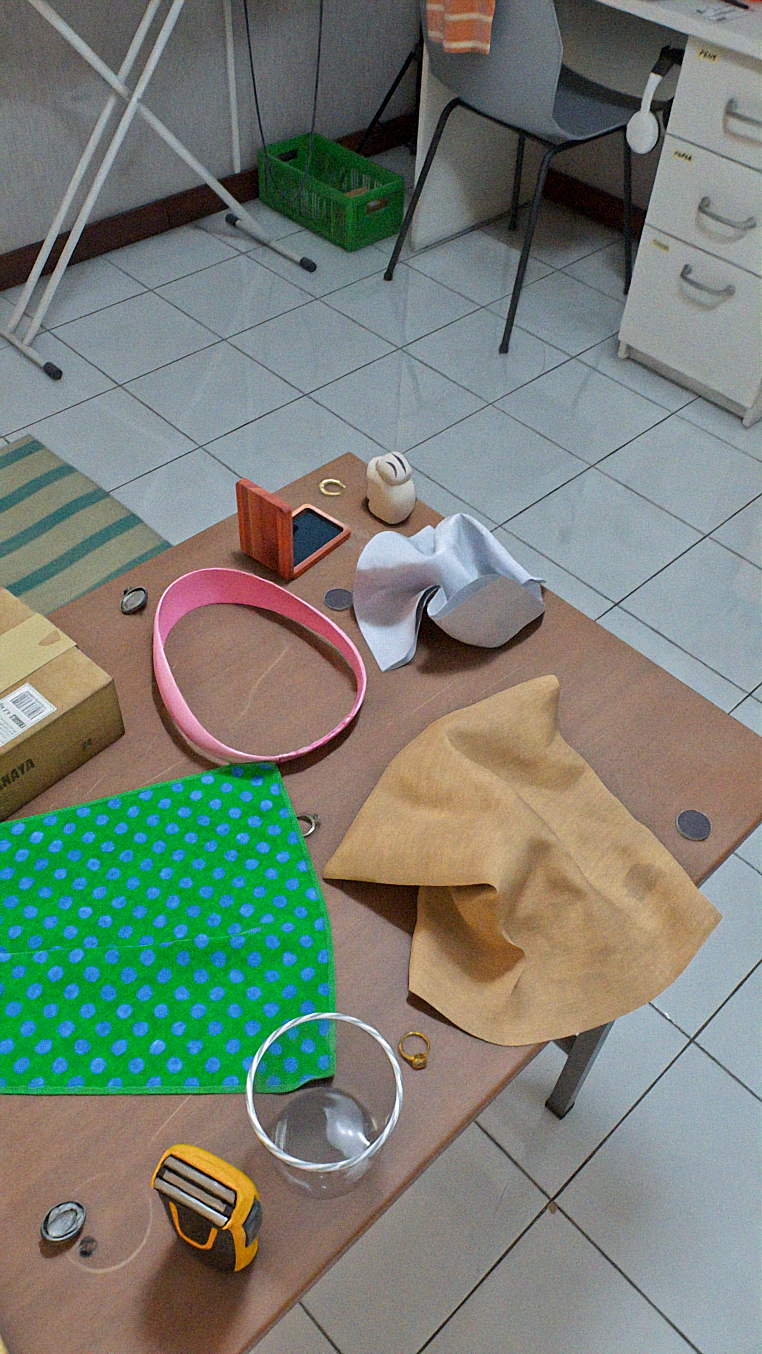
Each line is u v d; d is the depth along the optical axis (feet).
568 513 7.181
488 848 2.246
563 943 2.368
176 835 2.572
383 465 3.228
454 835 2.324
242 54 9.069
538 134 9.702
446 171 9.125
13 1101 2.148
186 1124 2.134
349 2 9.529
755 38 6.337
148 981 2.318
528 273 9.303
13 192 8.343
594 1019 2.333
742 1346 4.013
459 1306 4.058
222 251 9.314
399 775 2.597
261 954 2.361
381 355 8.346
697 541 7.052
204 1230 1.766
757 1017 4.879
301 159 9.970
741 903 5.267
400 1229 4.226
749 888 5.325
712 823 2.671
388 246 9.509
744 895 5.298
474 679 2.952
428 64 8.285
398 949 2.406
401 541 2.955
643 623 6.524
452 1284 4.106
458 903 2.321
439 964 2.361
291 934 2.397
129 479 7.207
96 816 2.595
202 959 2.339
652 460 7.611
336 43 9.684
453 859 2.278
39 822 2.576
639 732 2.854
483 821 2.343
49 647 2.650
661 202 7.404
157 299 8.742
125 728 2.784
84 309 8.591
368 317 8.707
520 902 2.352
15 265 8.657
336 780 2.705
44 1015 2.262
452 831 2.341
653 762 2.789
